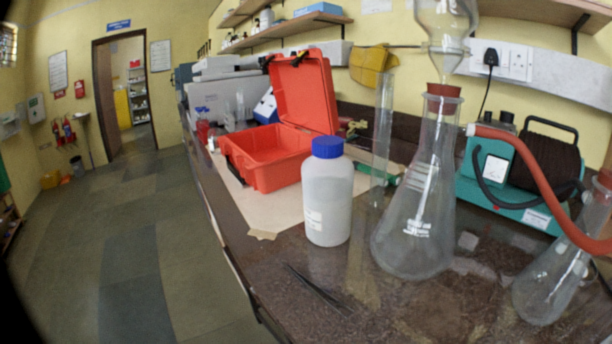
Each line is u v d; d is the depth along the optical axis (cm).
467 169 40.6
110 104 269.0
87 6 130.9
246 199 42.8
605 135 24.5
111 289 65.6
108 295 60.2
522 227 30.0
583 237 7.4
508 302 17.0
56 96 132.5
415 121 74.5
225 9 221.8
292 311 20.5
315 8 79.8
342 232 31.1
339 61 87.7
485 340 13.3
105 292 60.6
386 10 72.3
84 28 143.1
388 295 22.7
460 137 62.5
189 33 290.0
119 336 40.5
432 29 61.8
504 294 18.4
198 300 86.7
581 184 14.4
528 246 25.1
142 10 214.1
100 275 69.6
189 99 81.4
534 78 36.4
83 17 133.3
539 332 10.4
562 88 30.6
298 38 118.5
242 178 45.8
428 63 66.8
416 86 72.8
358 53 80.5
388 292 23.2
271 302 21.5
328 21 83.9
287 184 48.2
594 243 6.0
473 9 44.0
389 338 16.8
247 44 147.6
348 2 84.9
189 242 129.9
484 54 40.8
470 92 58.2
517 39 41.6
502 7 35.4
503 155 33.8
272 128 68.7
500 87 50.1
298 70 57.4
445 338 15.3
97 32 166.2
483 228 32.3
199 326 71.0
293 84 62.0
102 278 68.6
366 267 27.6
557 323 9.8
